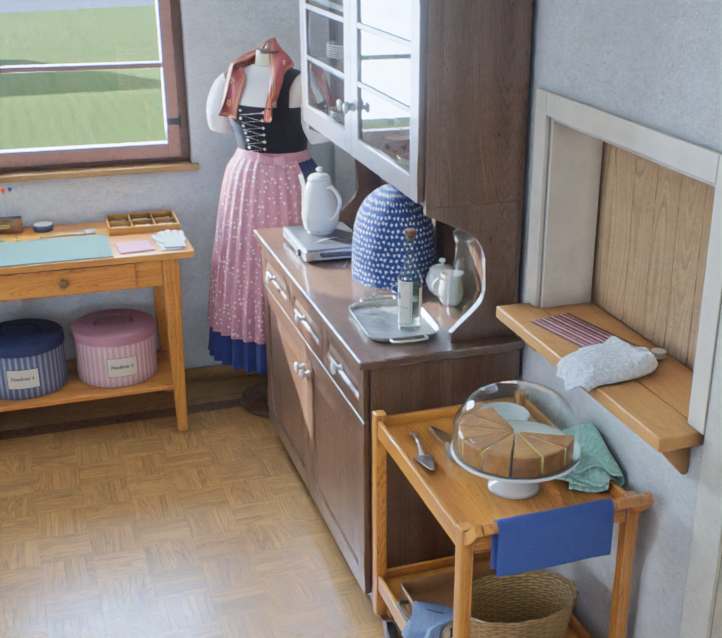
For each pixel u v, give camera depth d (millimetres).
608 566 2772
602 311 2937
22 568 3484
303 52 3736
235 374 4887
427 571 3150
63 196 4353
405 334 3077
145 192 4463
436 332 3072
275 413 4172
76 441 4287
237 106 4095
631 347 2586
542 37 2757
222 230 4287
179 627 3220
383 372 2950
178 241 4142
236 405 4612
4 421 4435
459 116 2789
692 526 2379
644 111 2356
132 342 4238
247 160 4171
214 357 4442
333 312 3231
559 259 2917
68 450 4218
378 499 2983
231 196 4215
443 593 3041
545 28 2736
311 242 3712
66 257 3967
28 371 4130
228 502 3882
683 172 2248
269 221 4162
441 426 2931
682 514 2411
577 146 2811
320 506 3623
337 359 3185
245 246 4213
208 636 3184
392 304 3296
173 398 4664
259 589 3403
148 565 3512
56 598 3341
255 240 4188
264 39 4409
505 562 2349
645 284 2739
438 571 3151
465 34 2715
